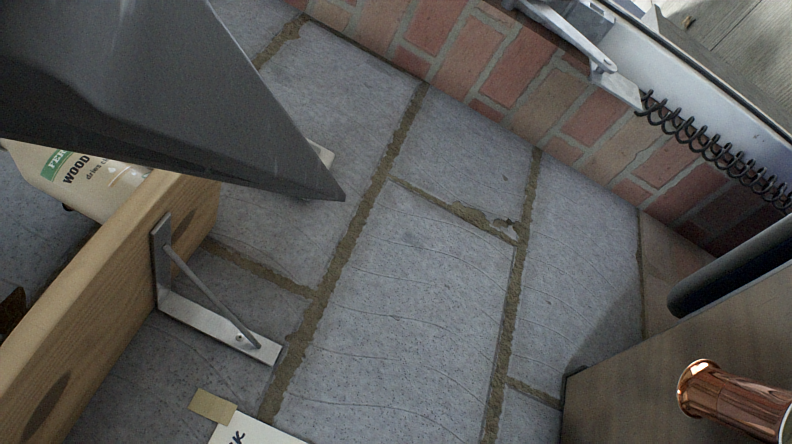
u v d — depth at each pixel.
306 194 0.088
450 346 0.530
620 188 0.825
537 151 0.808
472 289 0.587
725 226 0.813
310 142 0.573
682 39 1.046
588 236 0.739
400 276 0.553
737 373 0.345
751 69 1.853
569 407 0.525
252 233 0.505
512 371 0.545
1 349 0.226
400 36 0.739
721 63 1.089
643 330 0.675
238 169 0.065
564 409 0.532
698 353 0.392
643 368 0.447
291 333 0.464
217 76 0.054
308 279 0.503
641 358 0.457
